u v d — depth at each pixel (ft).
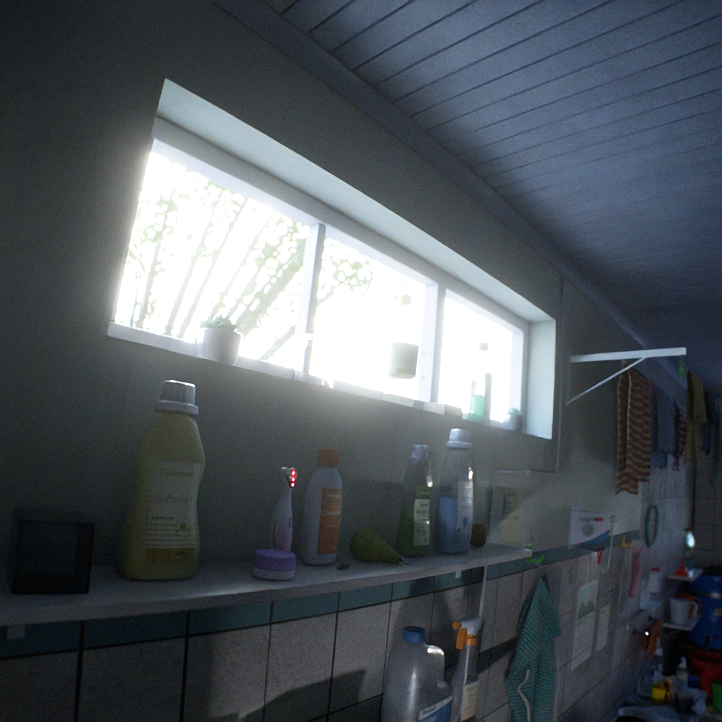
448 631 3.919
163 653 2.230
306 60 2.979
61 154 1.981
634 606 8.054
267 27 2.746
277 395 2.799
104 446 2.104
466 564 3.155
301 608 2.852
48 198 1.947
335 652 3.029
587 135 3.501
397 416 3.534
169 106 2.556
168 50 2.341
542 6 2.477
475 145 3.821
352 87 3.242
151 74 2.277
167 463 2.009
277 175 3.216
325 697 2.949
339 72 3.128
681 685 8.153
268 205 3.350
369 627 3.257
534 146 3.739
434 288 4.546
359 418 3.261
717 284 5.753
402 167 3.685
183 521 2.047
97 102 2.089
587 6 2.432
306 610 2.878
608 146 3.586
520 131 3.576
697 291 6.058
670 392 10.270
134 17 2.205
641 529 8.298
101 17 2.088
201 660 2.369
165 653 2.237
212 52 2.528
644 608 8.211
